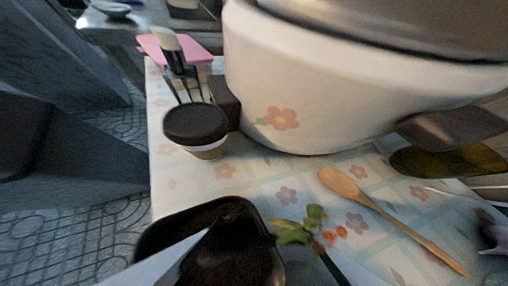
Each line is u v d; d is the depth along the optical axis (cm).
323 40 6.8
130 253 66.8
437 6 5.9
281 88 9.7
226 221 11.1
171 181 18.1
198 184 18.3
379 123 10.2
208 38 41.0
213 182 18.7
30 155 33.7
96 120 110.3
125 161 69.1
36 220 69.7
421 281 15.1
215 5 61.0
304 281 11.0
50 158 38.0
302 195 19.2
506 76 7.3
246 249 7.4
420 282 15.0
